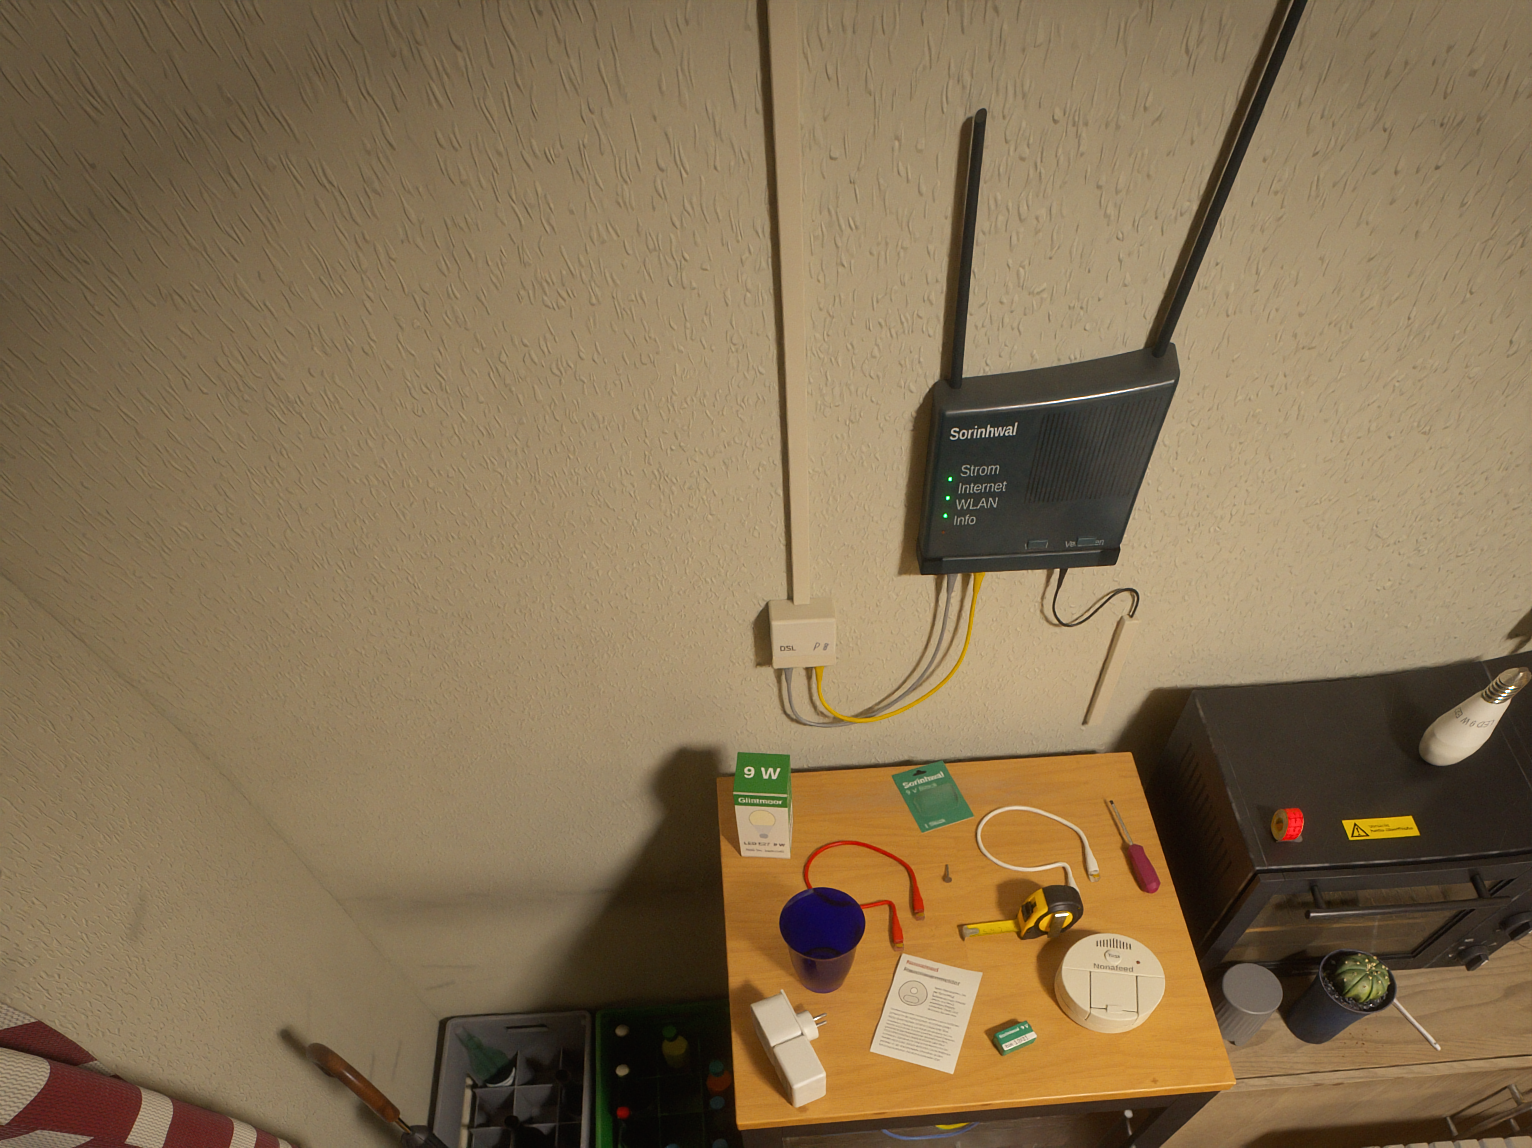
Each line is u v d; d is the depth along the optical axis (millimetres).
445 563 955
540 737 1181
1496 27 809
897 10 720
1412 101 814
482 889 1463
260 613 1001
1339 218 838
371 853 1357
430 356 817
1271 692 1122
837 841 1148
